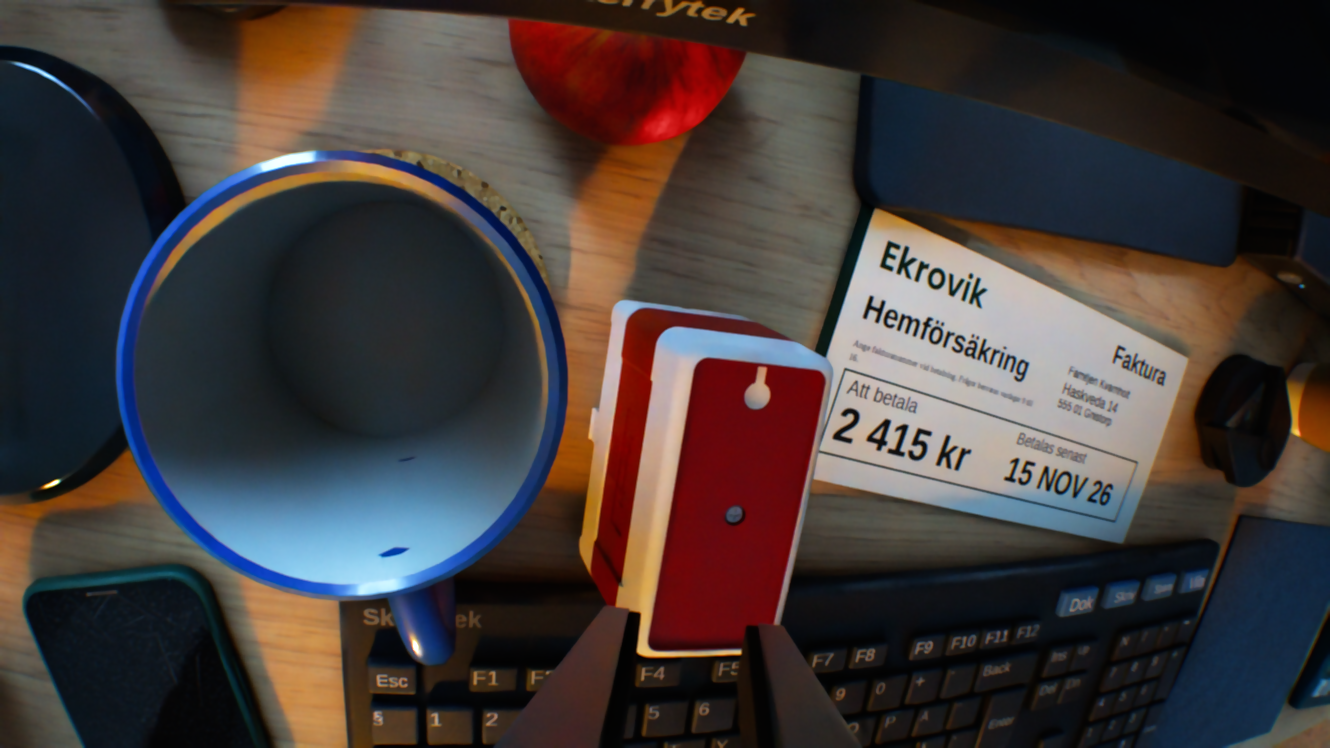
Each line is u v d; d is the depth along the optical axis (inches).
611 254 8.91
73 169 6.19
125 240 6.54
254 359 6.95
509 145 8.31
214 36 7.06
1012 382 11.06
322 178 4.74
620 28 3.92
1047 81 4.19
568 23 3.88
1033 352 11.08
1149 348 11.92
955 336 10.56
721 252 9.30
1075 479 11.96
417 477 6.89
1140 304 11.70
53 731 7.80
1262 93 3.65
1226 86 3.67
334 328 7.75
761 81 9.01
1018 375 11.07
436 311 8.04
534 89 6.99
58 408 6.57
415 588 5.07
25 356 6.33
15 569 7.35
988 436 11.12
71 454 6.73
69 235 6.29
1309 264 10.90
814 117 9.30
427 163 7.87
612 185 8.75
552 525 9.38
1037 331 11.03
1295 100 3.62
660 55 6.34
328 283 7.64
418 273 7.90
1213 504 13.64
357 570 5.15
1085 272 11.16
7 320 6.18
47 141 6.03
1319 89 3.38
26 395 6.41
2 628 7.38
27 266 6.17
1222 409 12.28
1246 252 11.88
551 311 4.97
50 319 6.36
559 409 5.10
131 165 6.45
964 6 3.32
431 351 8.11
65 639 7.37
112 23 6.63
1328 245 11.04
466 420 7.84
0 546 7.24
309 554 5.19
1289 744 26.90
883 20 3.64
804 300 9.76
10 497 6.61
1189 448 12.94
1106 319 11.42
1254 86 3.58
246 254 5.93
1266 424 12.36
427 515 5.98
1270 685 16.69
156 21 6.80
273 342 7.57
